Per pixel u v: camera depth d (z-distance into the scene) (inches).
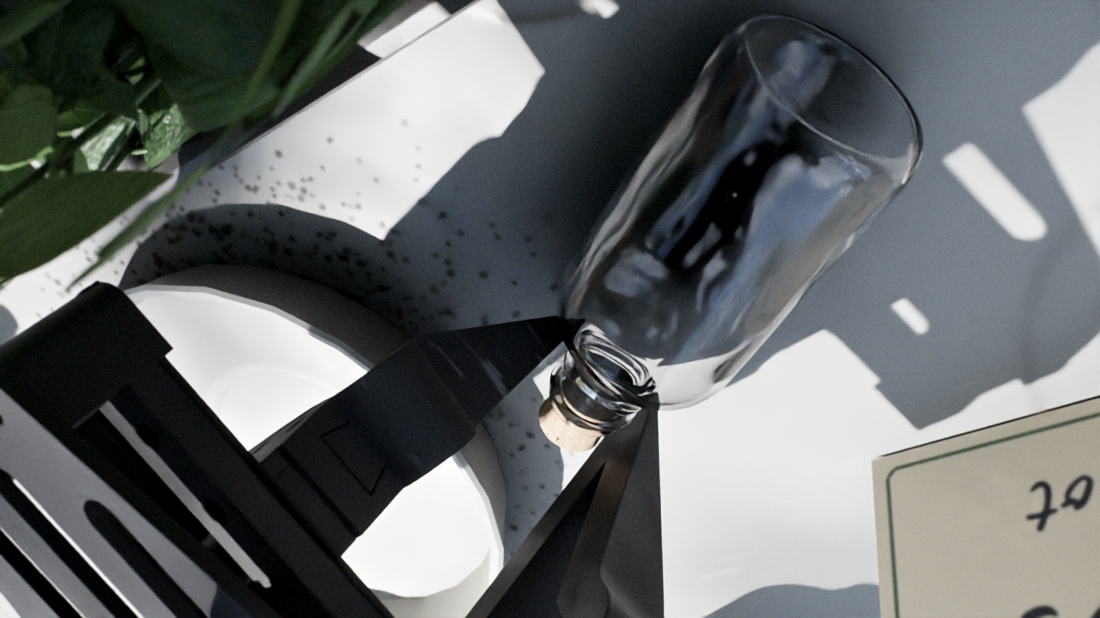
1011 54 7.58
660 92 8.62
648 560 8.61
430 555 12.83
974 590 8.70
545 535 9.25
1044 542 8.53
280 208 10.67
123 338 6.48
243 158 10.46
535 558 9.11
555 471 11.50
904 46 7.79
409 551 12.92
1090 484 8.52
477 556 12.52
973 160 8.10
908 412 9.58
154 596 6.28
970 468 9.27
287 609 6.85
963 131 8.00
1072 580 8.24
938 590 8.90
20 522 6.57
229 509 6.56
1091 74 7.48
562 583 9.18
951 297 8.80
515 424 11.29
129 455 7.35
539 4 8.54
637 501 8.91
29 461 6.13
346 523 6.94
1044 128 7.79
